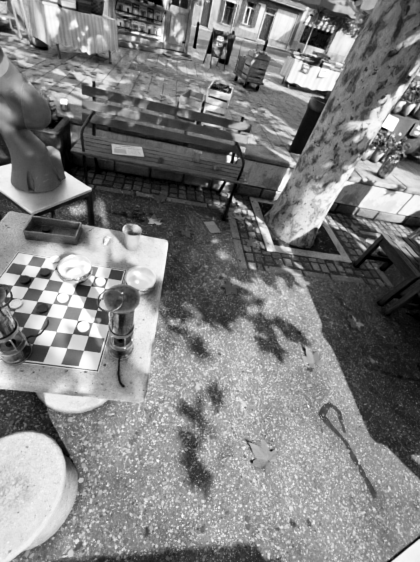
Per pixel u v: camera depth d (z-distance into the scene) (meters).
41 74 4.582
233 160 2.706
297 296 2.224
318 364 1.802
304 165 2.387
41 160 1.285
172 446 1.303
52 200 1.334
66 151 2.533
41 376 0.721
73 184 1.466
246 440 1.393
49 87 4.220
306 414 1.557
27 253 0.995
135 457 1.241
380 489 1.379
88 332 0.836
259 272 2.325
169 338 1.704
